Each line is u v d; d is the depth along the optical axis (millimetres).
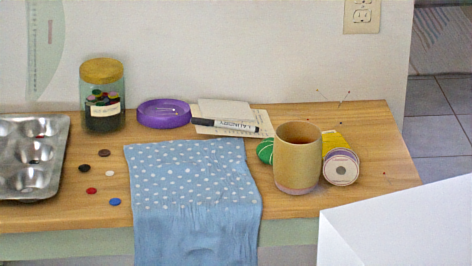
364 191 1863
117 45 2035
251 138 2005
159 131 2016
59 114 2003
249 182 1863
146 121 2018
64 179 1864
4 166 1843
